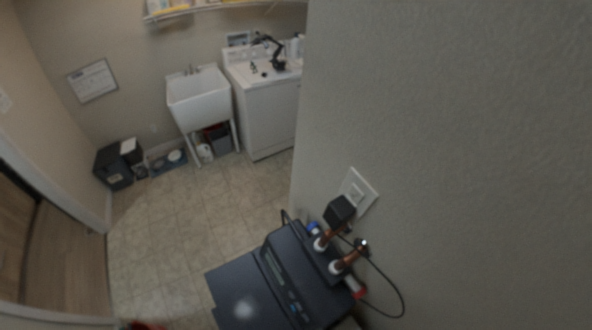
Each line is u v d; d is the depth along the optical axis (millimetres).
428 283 224
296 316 462
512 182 104
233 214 1636
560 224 63
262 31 1808
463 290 167
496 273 124
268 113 1667
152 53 1348
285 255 482
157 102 1694
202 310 1075
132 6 972
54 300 727
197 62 1674
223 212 1640
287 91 1605
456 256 173
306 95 356
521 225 98
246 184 1864
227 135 2101
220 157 2079
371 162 270
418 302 252
